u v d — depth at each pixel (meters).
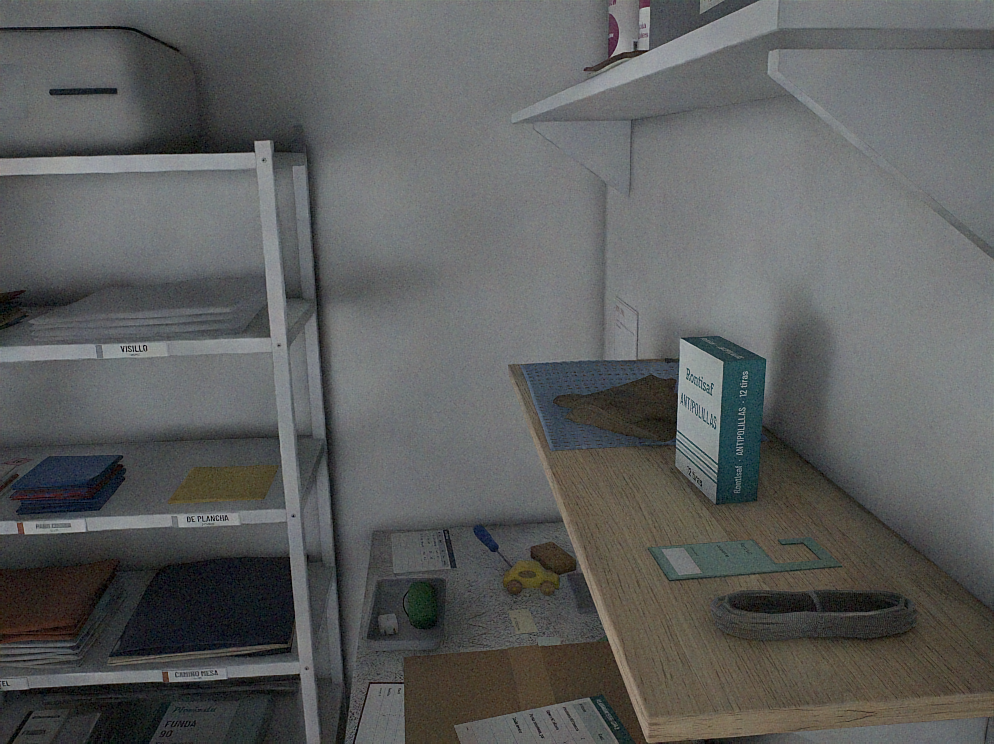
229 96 1.872
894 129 0.534
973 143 0.540
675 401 1.150
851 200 0.833
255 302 1.788
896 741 0.643
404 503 2.149
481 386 2.086
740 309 1.145
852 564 0.712
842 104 0.527
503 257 2.009
